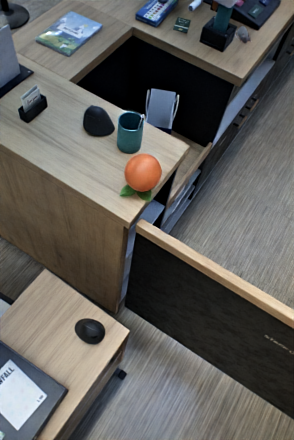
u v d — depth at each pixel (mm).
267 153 2341
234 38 1378
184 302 1190
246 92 1836
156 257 1056
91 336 1029
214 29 1294
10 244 1875
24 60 1215
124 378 1608
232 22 1429
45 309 1112
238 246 1986
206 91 1391
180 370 1645
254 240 2013
